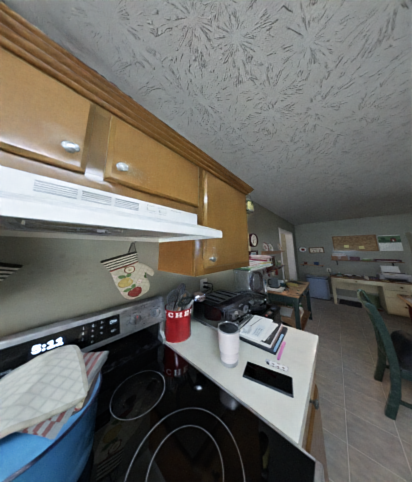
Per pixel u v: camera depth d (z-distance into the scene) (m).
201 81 0.569
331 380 1.185
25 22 0.287
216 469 0.285
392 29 0.436
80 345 0.469
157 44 0.466
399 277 2.465
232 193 0.900
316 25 0.428
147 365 0.543
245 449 0.314
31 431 0.235
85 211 0.242
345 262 3.177
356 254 3.080
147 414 0.381
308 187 1.552
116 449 0.315
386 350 0.948
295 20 0.418
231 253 0.808
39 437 0.240
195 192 0.645
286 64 0.517
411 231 2.648
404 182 1.444
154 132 0.525
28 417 0.240
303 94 0.618
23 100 0.292
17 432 0.242
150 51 0.482
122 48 0.475
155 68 0.527
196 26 0.428
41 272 0.491
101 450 0.313
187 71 0.537
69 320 0.496
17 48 0.298
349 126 0.781
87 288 0.575
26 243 0.474
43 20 0.416
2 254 0.438
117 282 0.640
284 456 0.303
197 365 0.545
